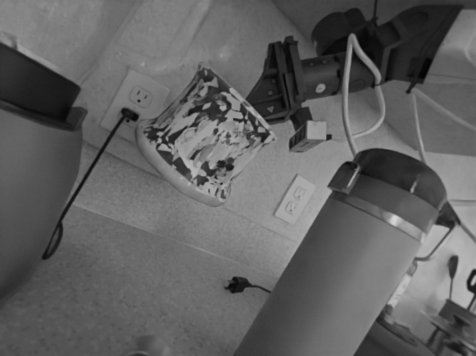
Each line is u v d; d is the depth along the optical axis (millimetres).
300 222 558
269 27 422
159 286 284
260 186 495
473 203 233
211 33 390
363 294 166
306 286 182
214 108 214
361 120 549
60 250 251
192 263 386
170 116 232
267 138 238
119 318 210
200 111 218
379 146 590
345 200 187
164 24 363
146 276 288
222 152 227
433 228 766
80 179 357
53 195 156
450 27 247
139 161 398
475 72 249
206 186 234
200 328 253
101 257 277
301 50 454
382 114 307
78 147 192
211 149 223
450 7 252
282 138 486
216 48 399
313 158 526
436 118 469
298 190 524
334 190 208
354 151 267
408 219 164
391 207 166
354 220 176
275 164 495
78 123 183
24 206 137
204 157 224
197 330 248
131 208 394
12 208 131
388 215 166
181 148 222
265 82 315
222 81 205
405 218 164
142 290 261
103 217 372
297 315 179
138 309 232
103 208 378
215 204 251
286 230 549
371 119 559
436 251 178
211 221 453
